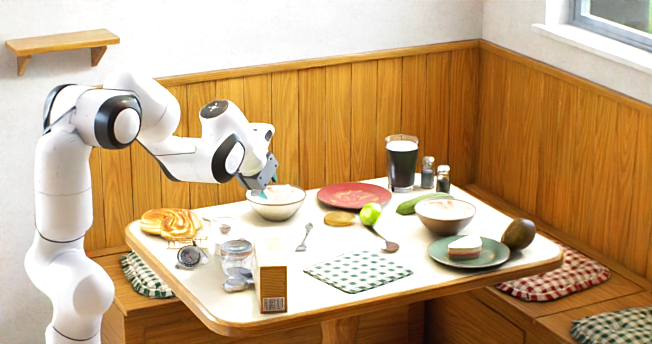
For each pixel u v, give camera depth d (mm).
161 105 2644
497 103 4266
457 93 4324
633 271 3742
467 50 4289
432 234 3242
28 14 3646
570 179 3960
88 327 2592
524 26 4088
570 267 3732
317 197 3444
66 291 2522
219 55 3937
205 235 3251
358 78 4145
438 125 4330
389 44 4177
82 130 2522
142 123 2639
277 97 4044
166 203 3993
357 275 2999
